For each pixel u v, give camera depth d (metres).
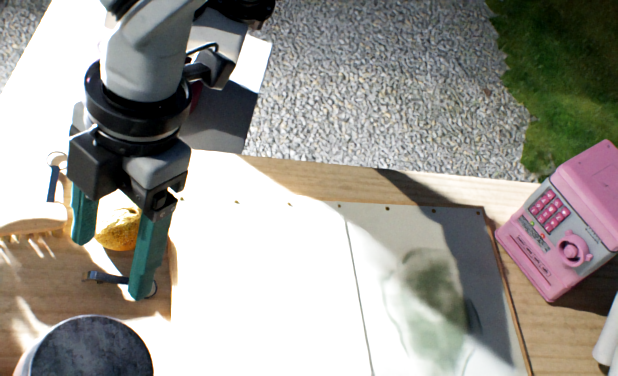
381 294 1.028
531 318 1.107
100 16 1.228
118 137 0.507
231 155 1.099
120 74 0.490
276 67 2.278
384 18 2.533
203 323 0.932
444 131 2.347
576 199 1.015
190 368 0.898
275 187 1.093
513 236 1.125
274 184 1.095
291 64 2.302
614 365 1.015
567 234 1.036
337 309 0.996
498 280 1.098
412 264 1.068
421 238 1.096
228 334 0.934
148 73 0.482
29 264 0.927
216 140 1.170
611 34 2.858
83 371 0.704
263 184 1.089
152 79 0.485
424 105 2.379
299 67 2.305
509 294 1.117
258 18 1.056
